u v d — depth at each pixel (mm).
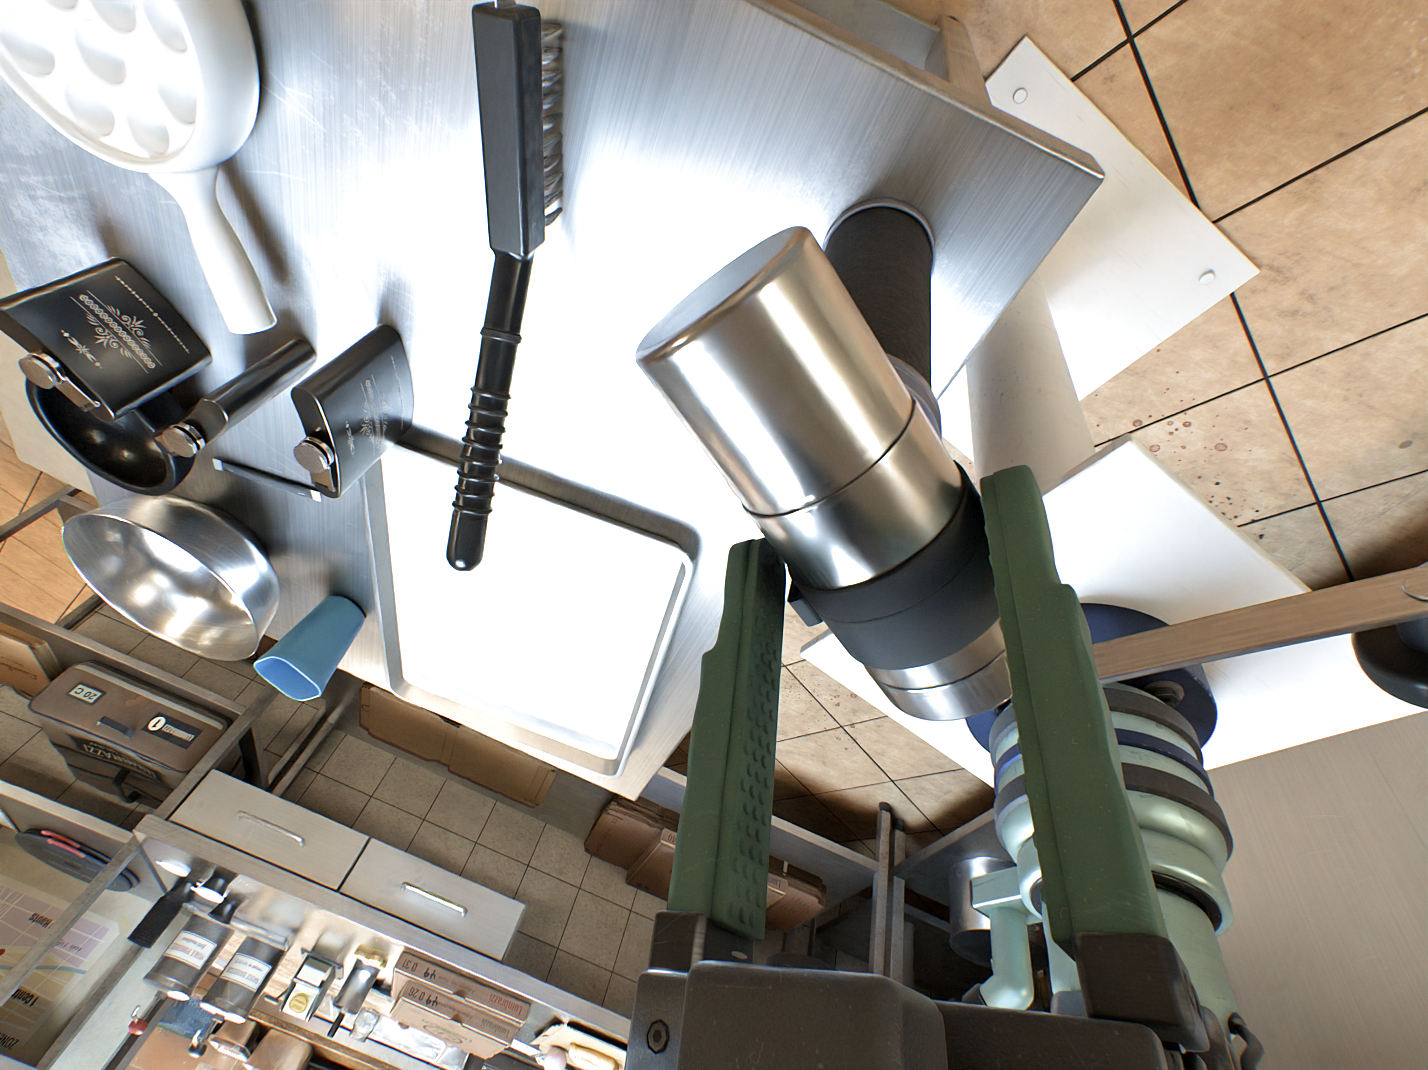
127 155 425
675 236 412
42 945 1496
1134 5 944
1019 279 378
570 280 448
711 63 352
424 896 1669
